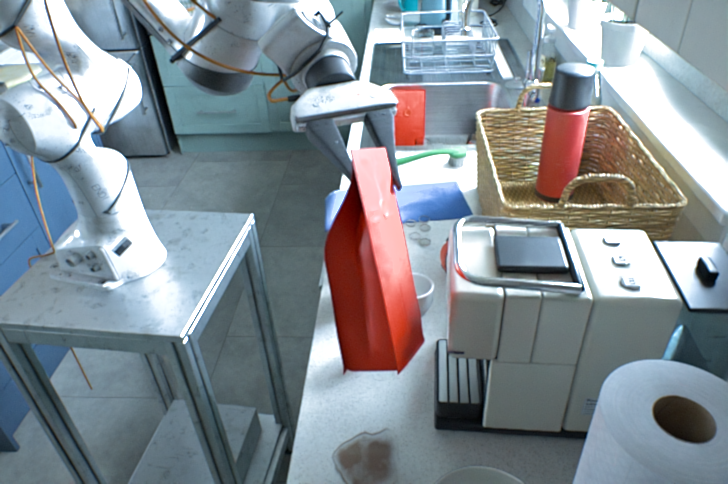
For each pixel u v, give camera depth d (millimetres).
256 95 3234
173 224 1229
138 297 1028
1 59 2401
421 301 837
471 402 681
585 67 992
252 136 3446
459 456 675
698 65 242
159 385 1613
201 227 1213
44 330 985
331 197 1197
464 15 1396
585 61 1367
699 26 241
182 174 3293
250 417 1535
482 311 576
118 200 998
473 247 632
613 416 441
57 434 1183
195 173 3295
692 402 449
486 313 577
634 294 555
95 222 1005
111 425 1841
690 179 869
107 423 1849
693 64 246
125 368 2047
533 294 562
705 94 1082
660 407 461
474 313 578
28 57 2593
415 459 674
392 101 668
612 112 1082
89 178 951
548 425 669
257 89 3212
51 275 1083
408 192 1192
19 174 1792
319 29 648
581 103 998
